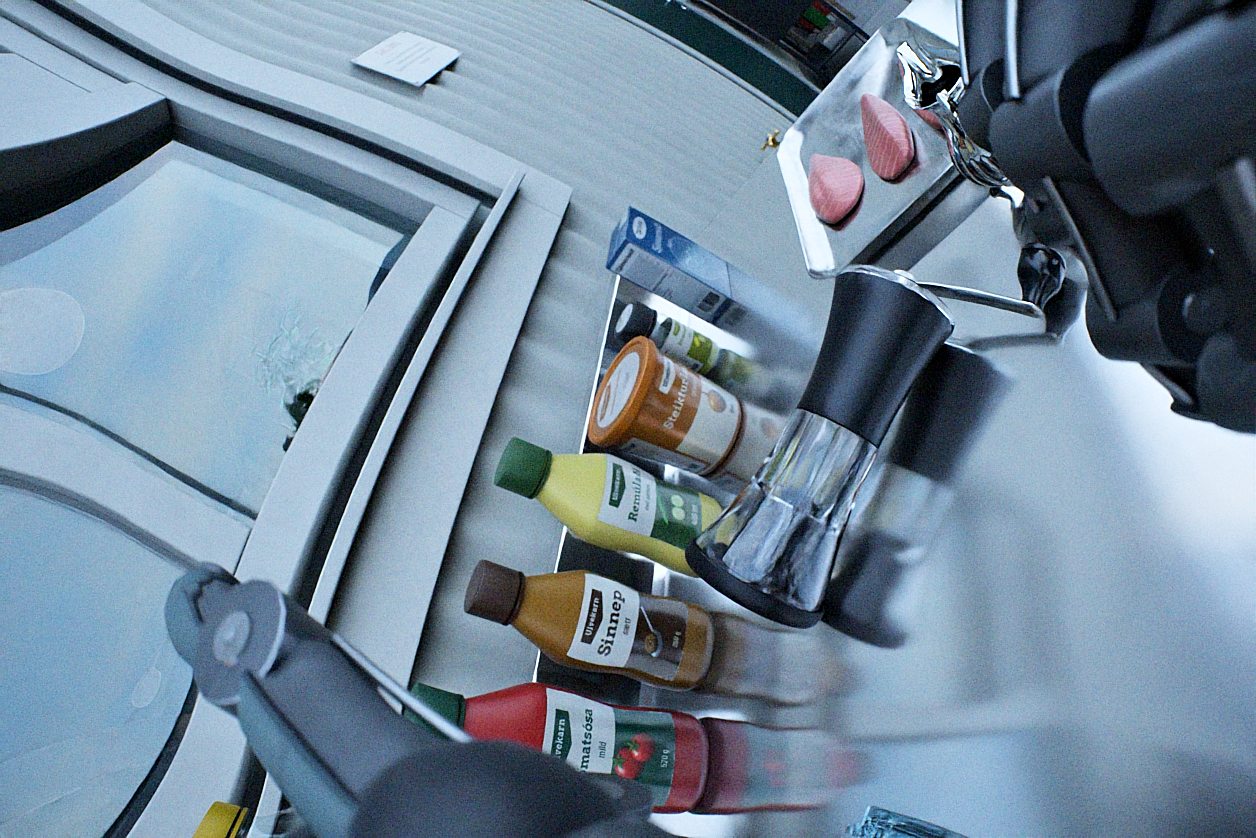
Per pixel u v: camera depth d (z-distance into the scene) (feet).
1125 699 0.428
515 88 3.004
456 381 1.708
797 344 1.457
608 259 1.910
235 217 6.427
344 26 2.591
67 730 6.524
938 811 0.551
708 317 2.019
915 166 1.198
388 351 1.760
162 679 9.660
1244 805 0.357
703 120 4.186
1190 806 0.374
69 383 4.371
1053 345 0.716
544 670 1.292
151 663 8.817
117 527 1.104
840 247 1.404
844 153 1.556
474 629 1.434
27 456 0.969
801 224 1.561
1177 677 0.403
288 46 2.260
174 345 6.675
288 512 1.349
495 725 0.905
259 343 6.770
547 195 2.428
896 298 0.859
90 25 1.711
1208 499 0.431
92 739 6.462
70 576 5.133
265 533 1.285
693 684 1.191
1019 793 0.473
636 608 1.188
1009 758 0.507
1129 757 0.408
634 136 3.417
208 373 9.003
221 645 0.172
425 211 2.244
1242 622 0.385
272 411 8.164
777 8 7.221
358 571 1.279
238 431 8.962
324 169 2.080
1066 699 0.480
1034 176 0.200
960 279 0.976
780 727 0.937
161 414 6.946
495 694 0.972
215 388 9.690
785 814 0.798
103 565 5.849
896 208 1.226
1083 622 0.507
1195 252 0.165
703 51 5.596
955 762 0.577
